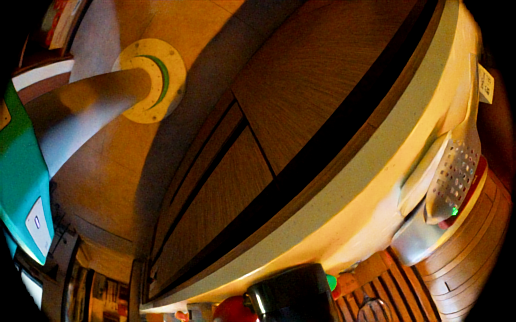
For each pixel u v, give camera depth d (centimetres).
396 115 7.1
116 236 131.4
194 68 71.3
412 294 22.9
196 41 63.1
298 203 12.2
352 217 9.2
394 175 7.8
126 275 215.1
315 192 11.4
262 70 43.0
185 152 98.1
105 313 144.4
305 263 12.9
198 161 54.1
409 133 6.1
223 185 28.5
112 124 73.1
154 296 42.8
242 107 40.4
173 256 36.5
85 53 41.0
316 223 9.0
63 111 13.8
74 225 108.6
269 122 25.0
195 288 16.2
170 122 84.6
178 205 53.4
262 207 17.4
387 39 10.9
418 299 19.7
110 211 110.2
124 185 99.4
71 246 97.6
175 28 55.7
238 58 73.6
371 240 17.3
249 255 12.2
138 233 135.5
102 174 88.5
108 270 198.1
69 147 17.2
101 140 75.4
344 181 8.7
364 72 13.0
